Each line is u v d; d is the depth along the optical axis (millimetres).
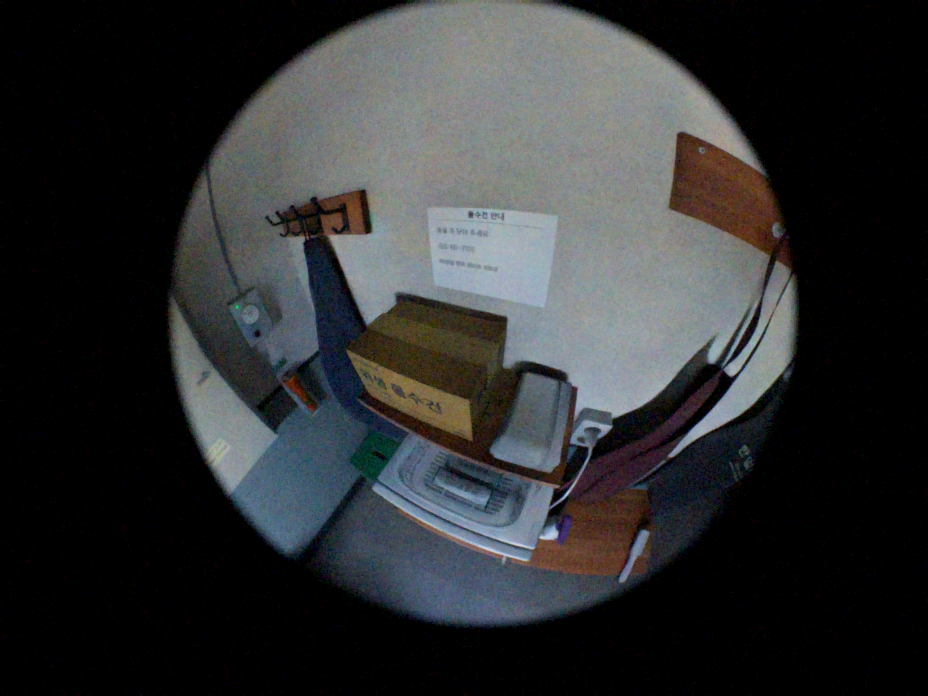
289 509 523
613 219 226
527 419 297
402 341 312
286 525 462
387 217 356
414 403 298
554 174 227
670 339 264
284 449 592
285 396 629
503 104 196
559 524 400
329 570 475
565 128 189
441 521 339
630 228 222
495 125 216
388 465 444
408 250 378
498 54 152
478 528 327
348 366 514
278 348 599
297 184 406
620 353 316
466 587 579
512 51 144
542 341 368
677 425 263
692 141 117
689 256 199
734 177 106
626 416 382
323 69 196
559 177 227
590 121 173
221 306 361
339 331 492
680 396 300
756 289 153
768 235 104
